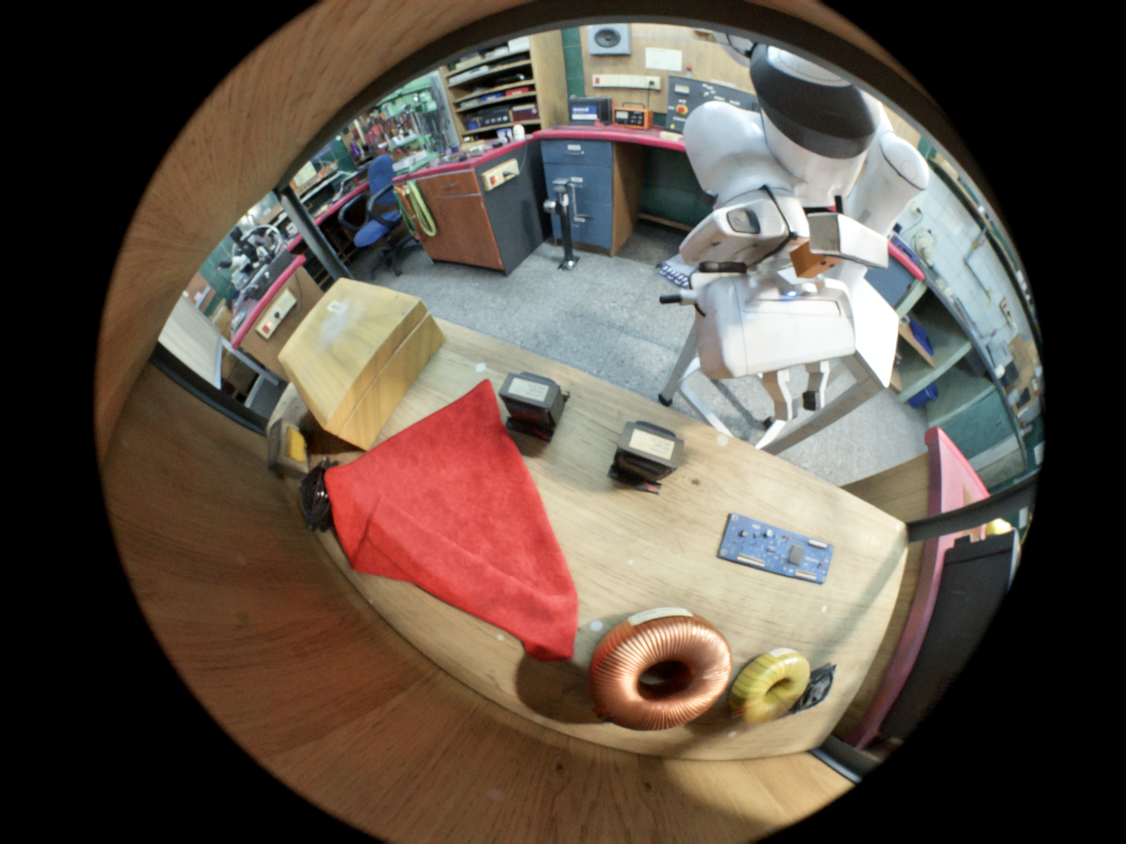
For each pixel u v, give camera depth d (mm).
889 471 299
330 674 83
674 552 229
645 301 1437
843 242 81
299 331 319
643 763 101
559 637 194
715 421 889
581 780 73
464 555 232
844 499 217
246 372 1395
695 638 148
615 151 981
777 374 174
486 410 300
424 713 106
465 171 955
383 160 1188
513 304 1504
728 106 120
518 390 263
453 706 134
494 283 1613
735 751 88
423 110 850
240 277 921
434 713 112
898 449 864
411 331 304
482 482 271
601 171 1100
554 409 268
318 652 95
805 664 115
